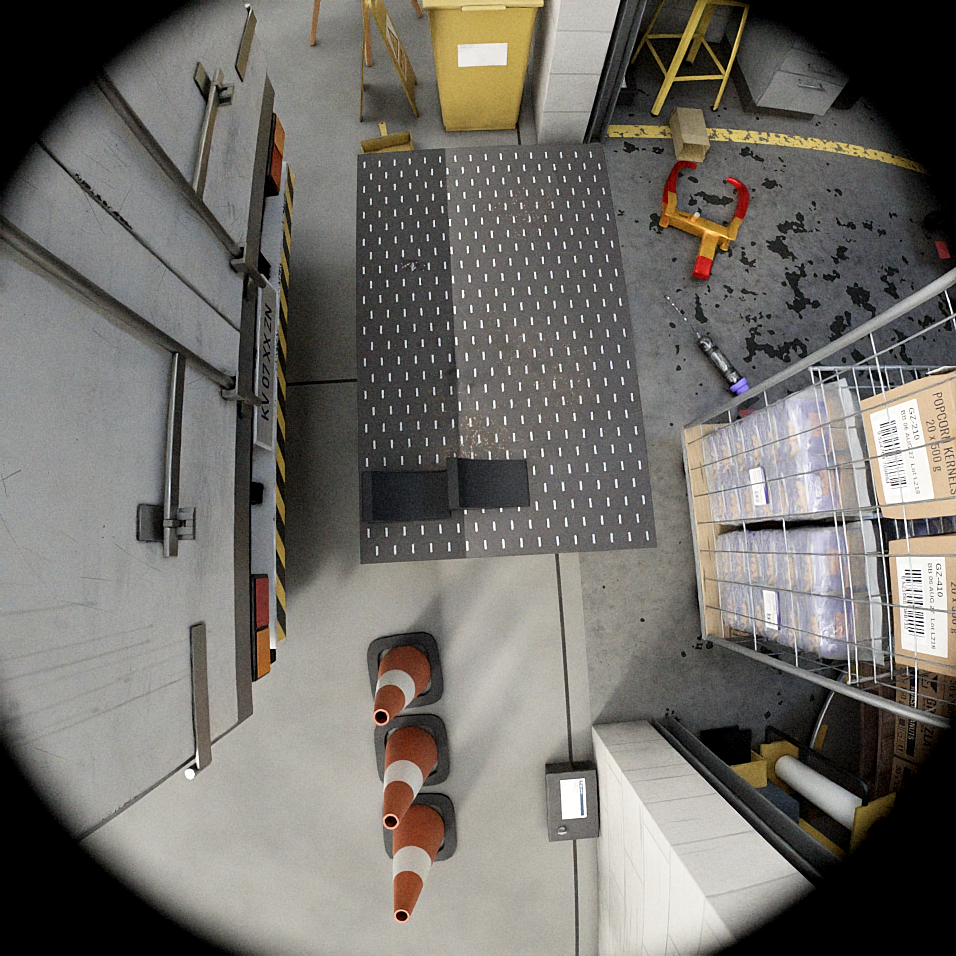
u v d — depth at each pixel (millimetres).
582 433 1213
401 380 1239
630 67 2155
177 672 826
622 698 1796
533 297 1272
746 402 1975
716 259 2081
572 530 1175
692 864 908
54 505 580
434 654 1815
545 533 1175
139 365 778
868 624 1142
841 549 1158
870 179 2166
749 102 2158
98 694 622
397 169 1340
